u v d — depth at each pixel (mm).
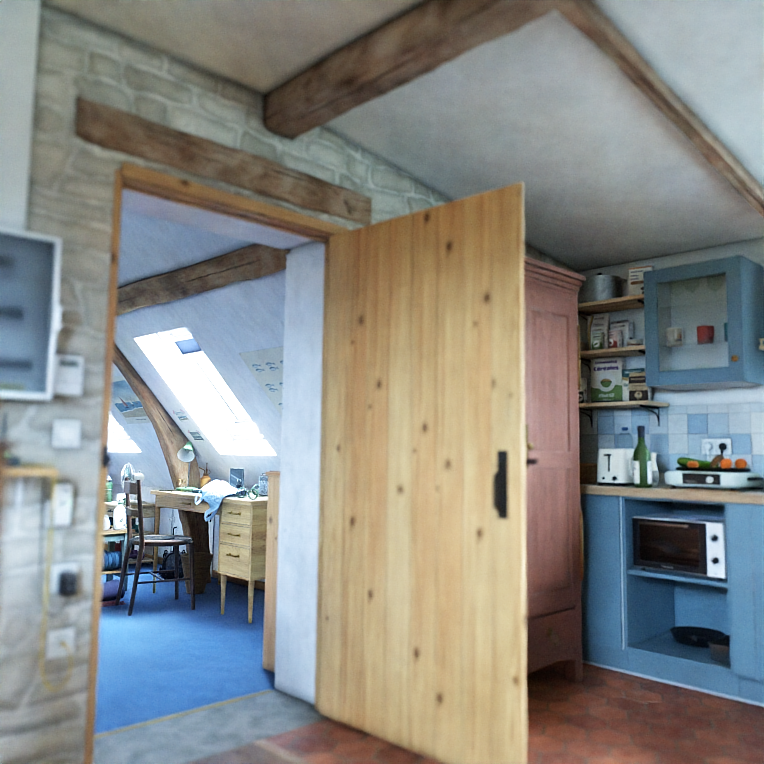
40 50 2351
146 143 2575
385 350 2855
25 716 2195
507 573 2384
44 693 2237
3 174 2206
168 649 3894
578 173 3339
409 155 3347
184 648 3918
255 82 2870
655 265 4201
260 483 5002
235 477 5384
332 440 3025
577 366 3583
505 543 2399
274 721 2886
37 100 2334
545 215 3812
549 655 3308
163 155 2619
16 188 2230
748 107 2713
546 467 3340
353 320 2996
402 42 2385
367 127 3148
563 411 3472
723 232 3778
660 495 3436
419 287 2758
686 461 3609
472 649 2455
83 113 2426
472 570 2482
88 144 2441
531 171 3369
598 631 3650
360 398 2930
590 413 4411
